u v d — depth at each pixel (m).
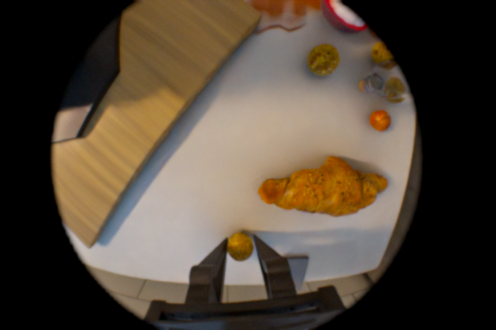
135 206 0.192
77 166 0.162
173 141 0.180
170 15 0.140
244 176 0.191
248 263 0.213
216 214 0.198
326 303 0.095
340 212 0.160
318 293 0.104
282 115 0.180
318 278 0.226
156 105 0.156
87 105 0.143
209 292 0.119
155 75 0.150
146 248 0.203
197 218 0.198
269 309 0.101
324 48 0.141
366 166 0.196
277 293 0.111
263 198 0.170
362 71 0.174
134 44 0.143
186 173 0.187
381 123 0.165
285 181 0.170
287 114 0.180
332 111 0.181
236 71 0.169
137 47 0.144
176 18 0.141
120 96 0.152
